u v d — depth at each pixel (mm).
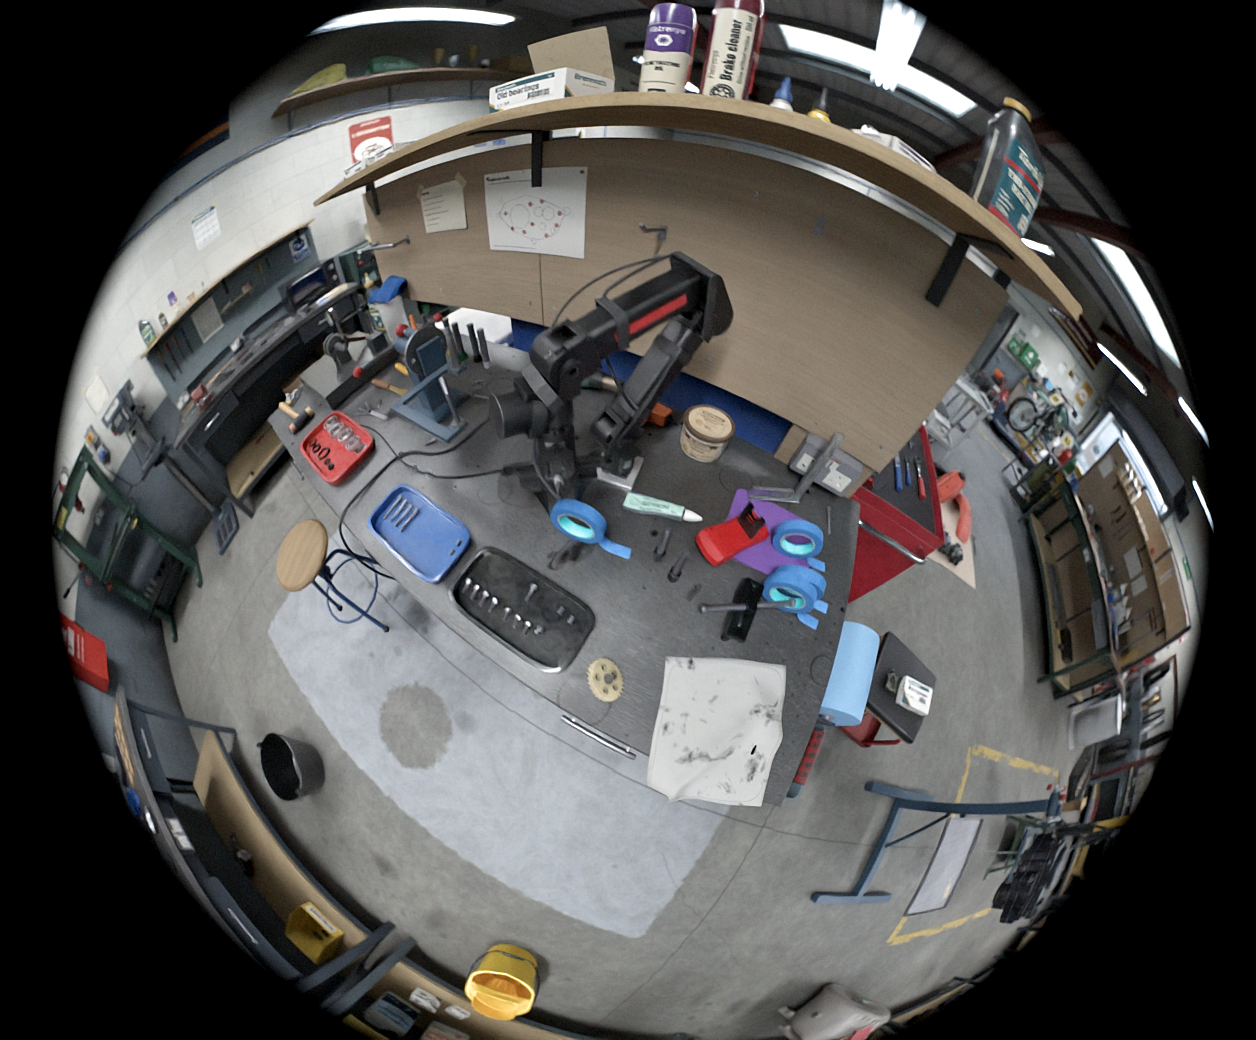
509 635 490
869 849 809
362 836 685
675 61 137
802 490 659
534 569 557
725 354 610
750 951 540
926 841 746
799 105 2137
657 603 547
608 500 643
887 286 341
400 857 687
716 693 472
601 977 457
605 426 555
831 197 281
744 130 218
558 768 1060
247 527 1339
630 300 373
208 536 1209
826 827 919
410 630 1265
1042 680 1119
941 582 1647
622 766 1089
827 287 404
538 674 467
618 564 577
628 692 467
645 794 1031
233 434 1327
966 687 1250
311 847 521
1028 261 91
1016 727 1015
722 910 712
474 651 1266
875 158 131
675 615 538
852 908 603
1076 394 2220
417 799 875
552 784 1021
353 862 578
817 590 497
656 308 380
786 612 554
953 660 1354
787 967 423
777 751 425
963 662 1342
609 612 531
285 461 1662
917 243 256
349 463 605
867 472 629
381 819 771
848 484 636
